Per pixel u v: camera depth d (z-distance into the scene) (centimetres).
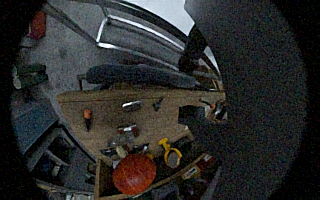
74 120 10.9
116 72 15.9
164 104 21.5
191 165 24.2
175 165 18.8
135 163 14.9
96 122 14.2
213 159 27.5
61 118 54.3
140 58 84.6
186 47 5.3
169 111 23.7
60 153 43.3
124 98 15.6
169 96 21.0
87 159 86.3
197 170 21.2
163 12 12.3
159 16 12.7
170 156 24.0
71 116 10.2
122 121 17.7
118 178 10.3
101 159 20.0
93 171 92.6
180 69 7.0
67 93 9.2
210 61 29.3
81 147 86.9
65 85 48.5
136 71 18.4
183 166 34.6
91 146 15.7
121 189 8.6
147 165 15.6
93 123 13.9
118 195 9.8
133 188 9.2
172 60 104.6
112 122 16.4
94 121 13.9
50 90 36.3
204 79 99.5
